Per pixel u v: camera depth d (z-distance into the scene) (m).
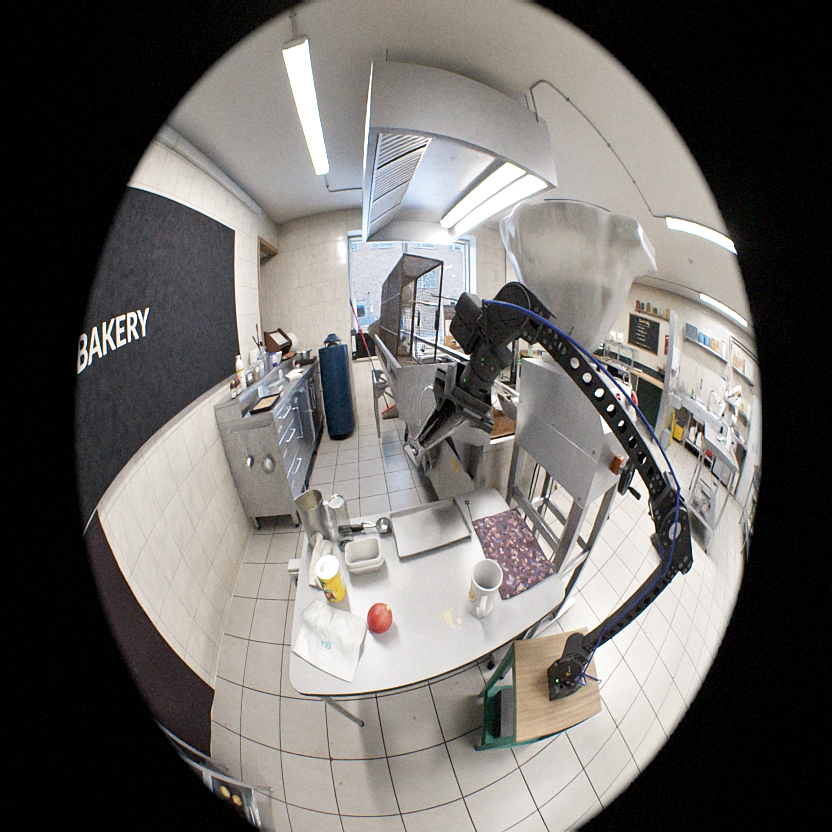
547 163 0.731
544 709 0.321
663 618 0.539
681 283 1.391
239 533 1.390
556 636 0.496
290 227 2.376
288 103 0.530
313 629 0.470
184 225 0.519
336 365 2.808
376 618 0.474
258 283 1.941
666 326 2.493
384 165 0.941
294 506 1.663
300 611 0.518
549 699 0.339
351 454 2.787
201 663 0.456
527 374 0.782
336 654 0.432
